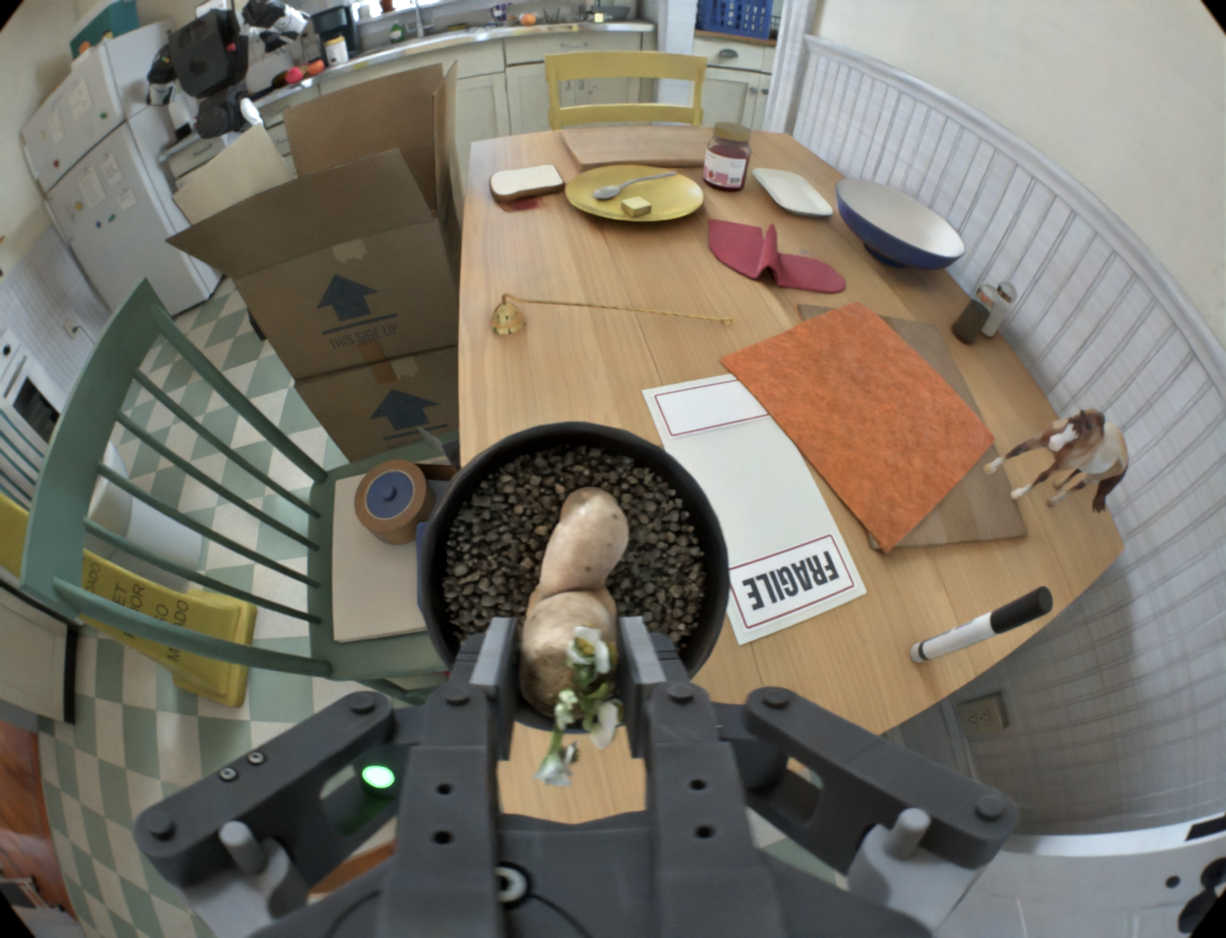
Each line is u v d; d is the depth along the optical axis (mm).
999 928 238
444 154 694
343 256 676
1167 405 247
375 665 542
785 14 683
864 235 510
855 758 58
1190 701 159
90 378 245
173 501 1134
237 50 710
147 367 1517
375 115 787
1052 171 318
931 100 473
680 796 50
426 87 774
